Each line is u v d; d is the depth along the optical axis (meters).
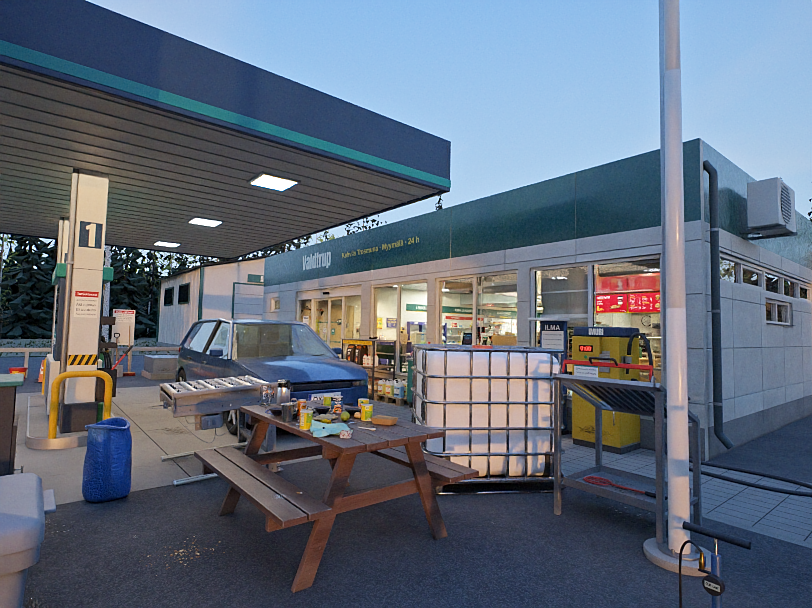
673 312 2.790
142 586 2.335
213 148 4.583
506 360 3.916
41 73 3.224
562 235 6.399
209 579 2.413
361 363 9.299
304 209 6.855
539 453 3.832
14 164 5.173
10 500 1.149
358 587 2.368
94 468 3.374
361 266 10.298
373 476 4.169
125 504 3.395
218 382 4.638
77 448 4.886
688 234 5.161
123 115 3.903
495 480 3.772
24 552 1.035
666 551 2.712
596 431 3.798
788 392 7.191
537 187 6.765
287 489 2.557
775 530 3.182
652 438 5.337
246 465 2.984
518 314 6.903
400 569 2.556
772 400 6.612
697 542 2.972
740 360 5.768
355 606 2.205
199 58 3.897
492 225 7.395
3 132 4.306
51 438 4.810
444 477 2.859
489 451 3.800
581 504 3.593
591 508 3.509
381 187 5.680
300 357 6.299
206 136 4.297
